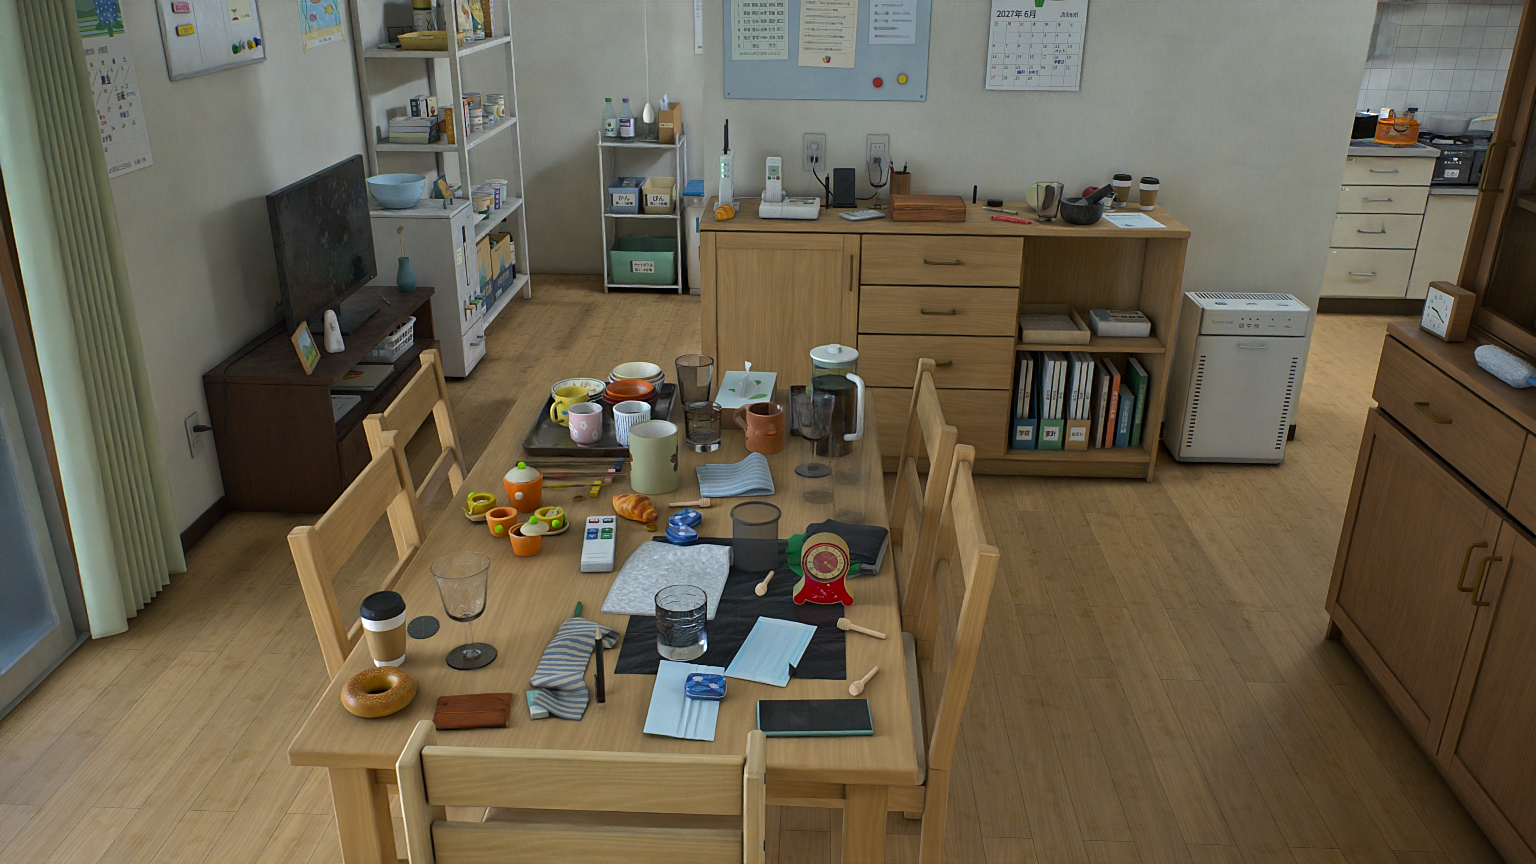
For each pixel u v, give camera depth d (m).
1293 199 4.214
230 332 3.922
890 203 4.041
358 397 4.124
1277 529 3.871
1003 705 2.965
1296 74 4.048
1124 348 4.019
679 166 6.495
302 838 2.507
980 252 3.883
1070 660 3.153
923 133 4.174
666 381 5.120
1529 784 2.318
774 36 4.059
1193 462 4.366
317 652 3.158
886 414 4.120
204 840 2.499
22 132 2.693
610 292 6.403
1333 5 3.958
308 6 4.461
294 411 3.776
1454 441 2.604
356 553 3.668
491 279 5.668
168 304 3.541
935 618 2.373
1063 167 4.201
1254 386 4.210
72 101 2.865
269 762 2.736
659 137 6.080
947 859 2.465
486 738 1.625
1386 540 2.912
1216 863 2.461
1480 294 2.828
